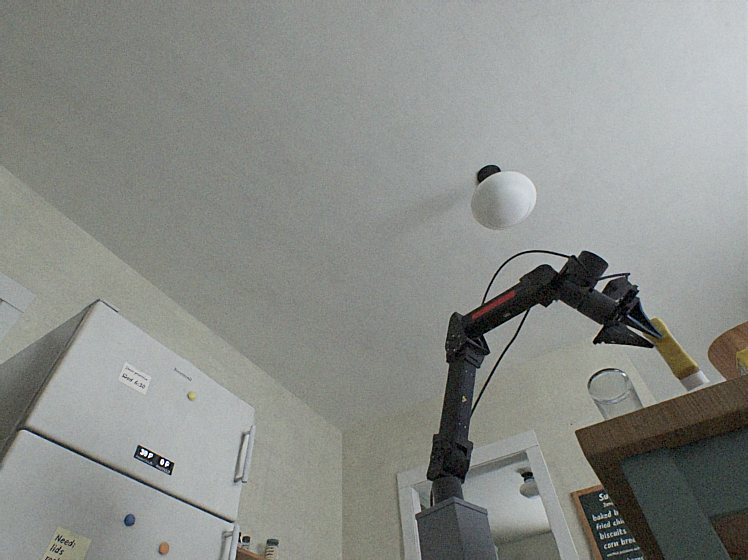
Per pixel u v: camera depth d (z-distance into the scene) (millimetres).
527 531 5961
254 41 1929
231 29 1893
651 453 641
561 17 1913
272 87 2062
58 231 2380
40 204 2352
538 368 3406
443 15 1893
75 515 1149
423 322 3159
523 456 3100
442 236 2672
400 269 2829
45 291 2170
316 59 1990
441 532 815
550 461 2920
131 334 1557
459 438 941
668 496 597
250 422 1897
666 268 2914
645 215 2627
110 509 1234
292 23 1889
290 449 3312
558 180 2450
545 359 3423
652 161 2392
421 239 2681
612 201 2554
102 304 1505
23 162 2243
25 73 1964
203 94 2068
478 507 864
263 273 2803
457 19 1905
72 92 2030
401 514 3227
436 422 3593
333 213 2535
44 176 2300
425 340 3287
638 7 1895
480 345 1099
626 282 924
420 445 3536
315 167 2342
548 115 2204
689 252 2831
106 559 1167
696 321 3277
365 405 3809
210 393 1767
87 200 2406
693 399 620
